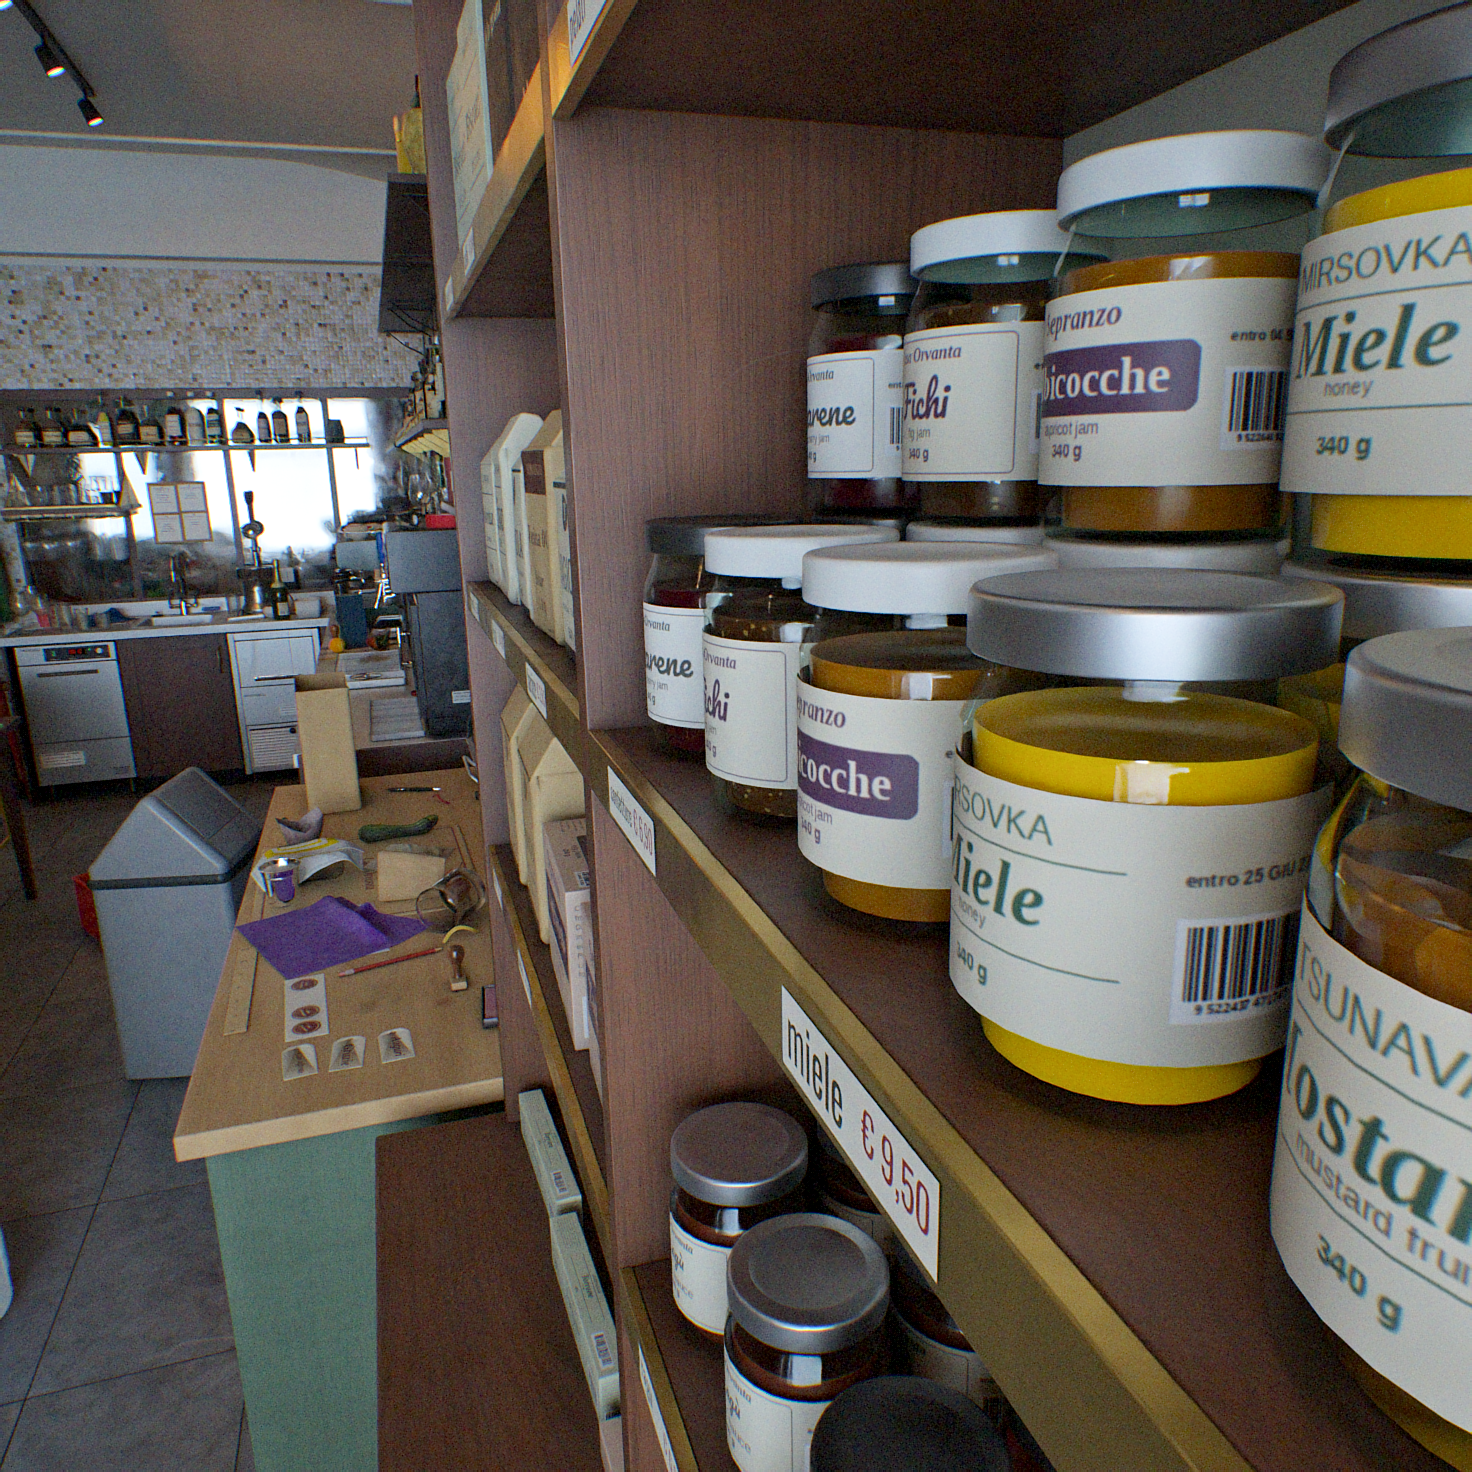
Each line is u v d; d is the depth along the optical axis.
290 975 1.802
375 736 3.310
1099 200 0.292
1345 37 0.390
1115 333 0.292
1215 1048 0.205
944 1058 0.241
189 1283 2.387
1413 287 0.207
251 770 6.110
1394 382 0.212
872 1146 0.236
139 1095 3.110
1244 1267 0.178
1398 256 0.208
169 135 5.424
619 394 0.508
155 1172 2.767
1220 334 0.282
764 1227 0.496
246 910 2.077
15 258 5.751
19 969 3.916
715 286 0.510
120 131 5.342
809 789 0.310
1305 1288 0.149
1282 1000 0.208
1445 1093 0.125
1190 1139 0.211
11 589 6.086
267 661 6.006
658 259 0.499
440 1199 1.249
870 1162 0.238
